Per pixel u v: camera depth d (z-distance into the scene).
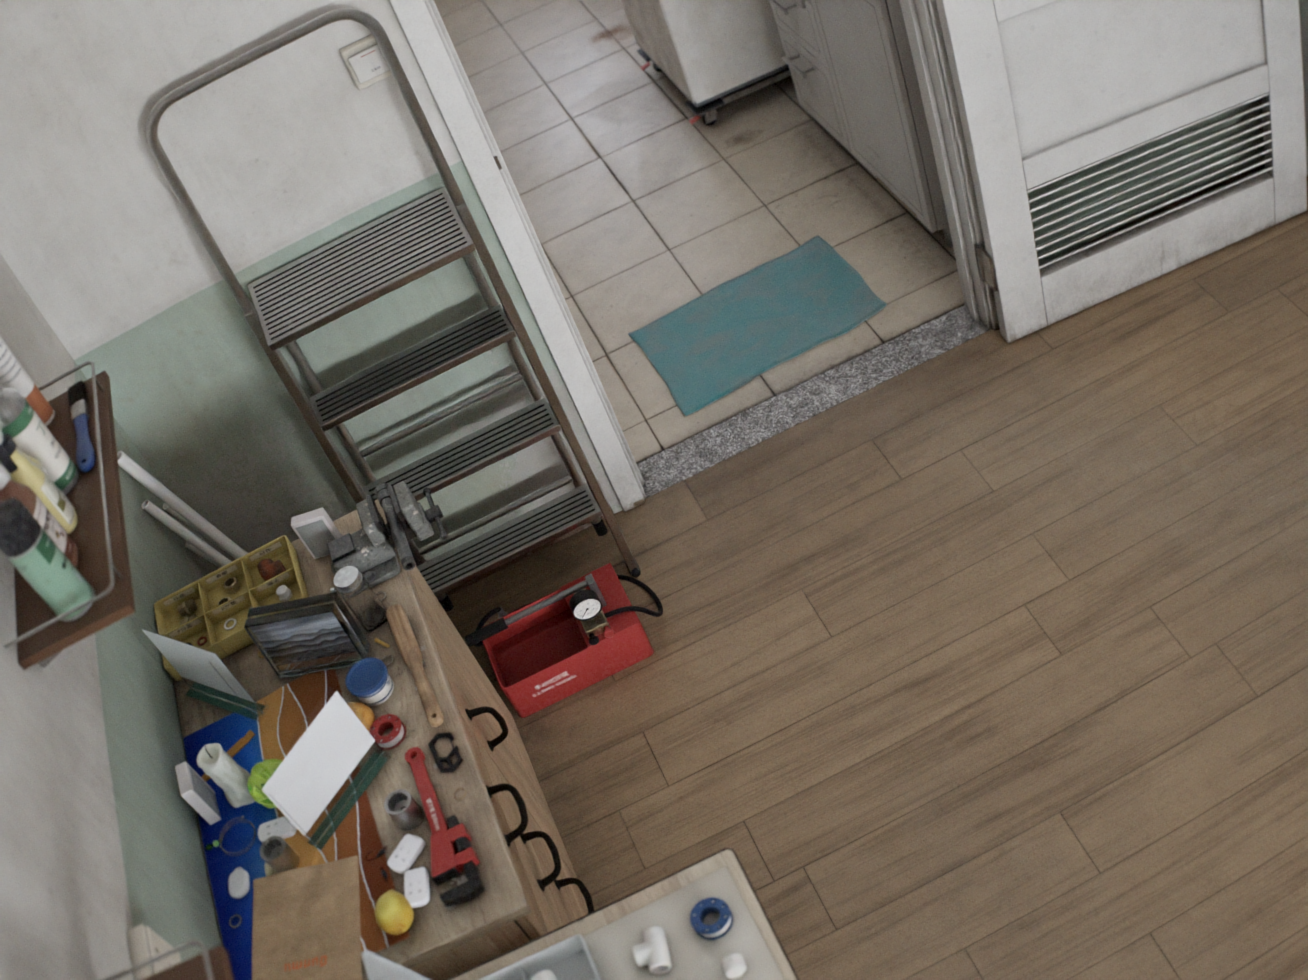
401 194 2.716
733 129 4.370
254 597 2.439
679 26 4.110
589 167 4.457
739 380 3.592
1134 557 2.906
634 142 4.482
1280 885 2.339
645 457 3.525
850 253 3.812
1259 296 3.277
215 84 2.440
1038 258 3.265
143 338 2.710
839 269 3.766
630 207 4.244
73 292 2.592
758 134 4.313
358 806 2.098
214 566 3.043
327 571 2.454
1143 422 3.134
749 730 2.916
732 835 2.765
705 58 4.207
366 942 1.936
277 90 2.491
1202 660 2.695
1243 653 2.674
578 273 4.100
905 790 2.717
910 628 2.963
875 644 2.963
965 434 3.269
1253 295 3.285
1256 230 3.403
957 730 2.769
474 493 3.245
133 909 1.768
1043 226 3.206
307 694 2.276
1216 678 2.659
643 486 3.462
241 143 2.532
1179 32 2.956
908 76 3.286
